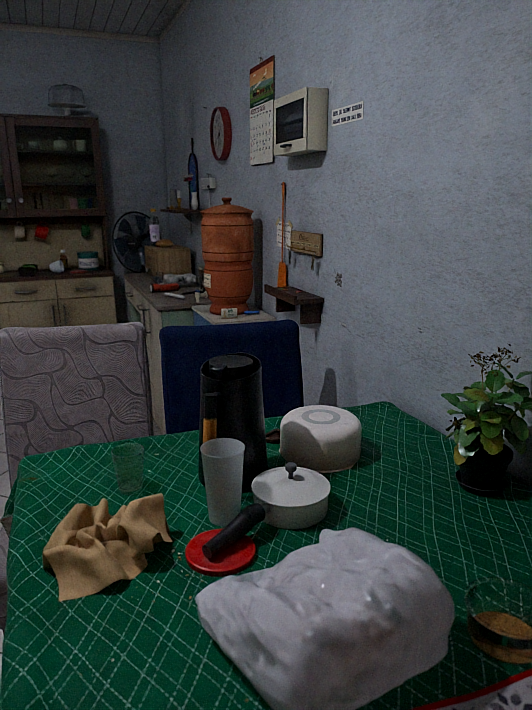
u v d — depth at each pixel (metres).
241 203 2.746
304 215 2.093
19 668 0.713
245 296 2.487
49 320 3.872
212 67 2.945
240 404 1.102
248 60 2.454
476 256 1.272
